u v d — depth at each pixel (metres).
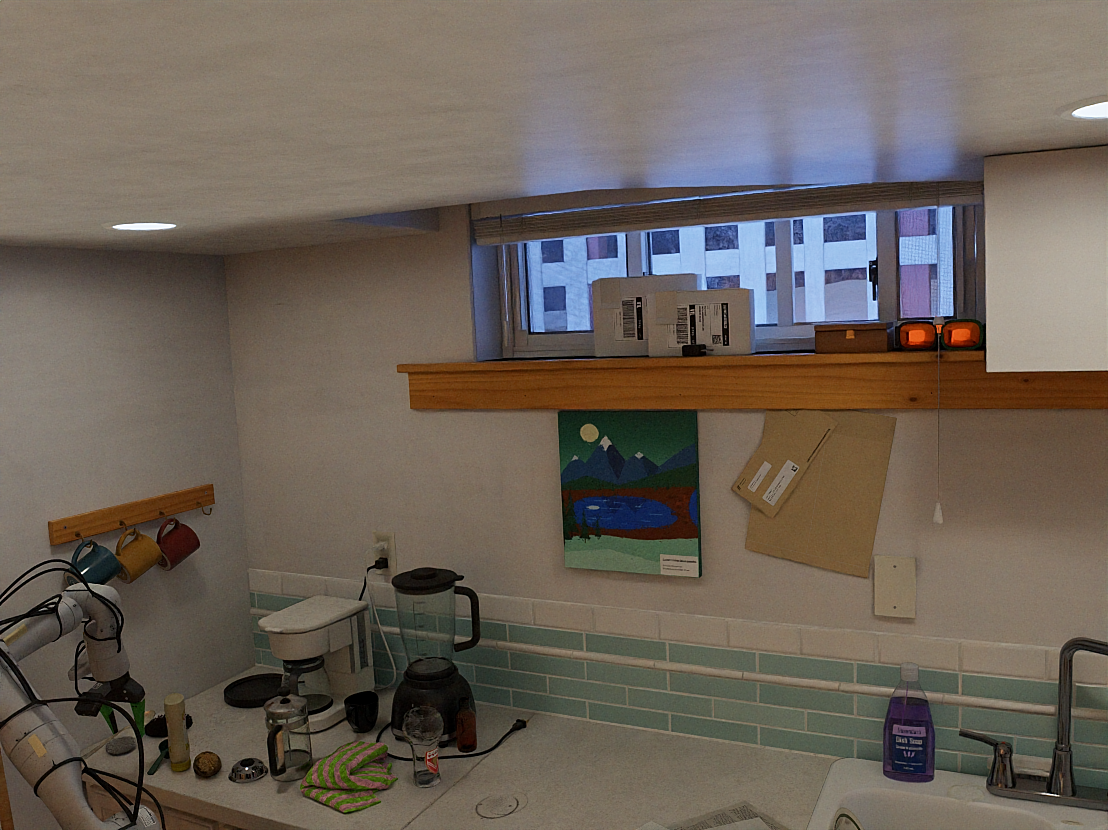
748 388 1.885
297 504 2.477
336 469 2.405
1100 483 1.637
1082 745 1.685
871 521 1.820
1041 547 1.692
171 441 2.339
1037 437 1.676
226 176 1.253
